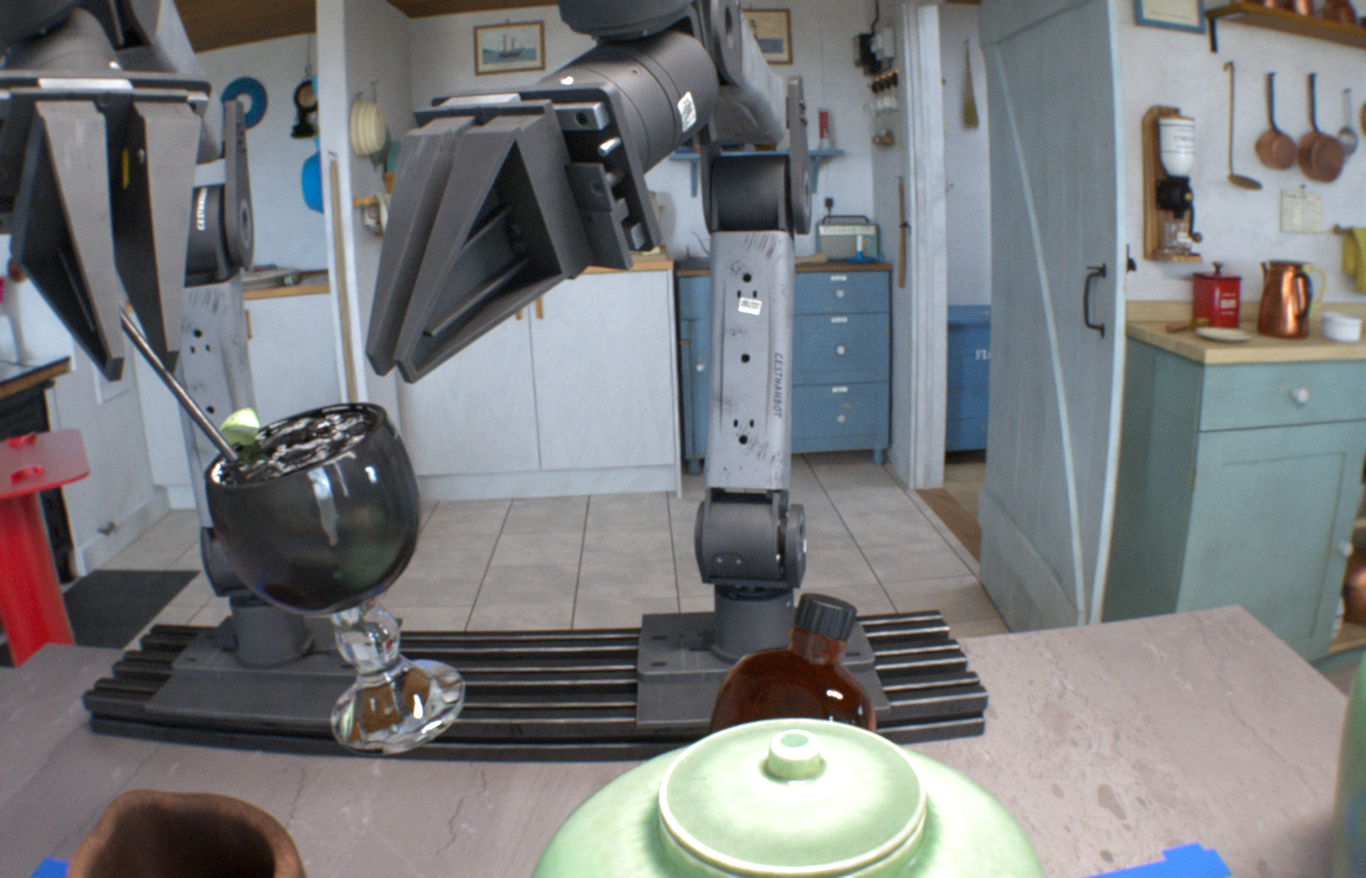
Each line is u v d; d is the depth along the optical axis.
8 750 0.665
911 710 0.696
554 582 2.908
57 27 0.329
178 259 0.310
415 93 3.802
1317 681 0.694
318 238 3.933
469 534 3.345
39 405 2.752
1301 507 1.772
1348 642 1.886
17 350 2.955
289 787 0.662
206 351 0.641
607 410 3.552
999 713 0.734
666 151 0.415
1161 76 1.868
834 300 3.723
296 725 0.701
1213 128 1.898
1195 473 1.726
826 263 3.775
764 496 0.715
